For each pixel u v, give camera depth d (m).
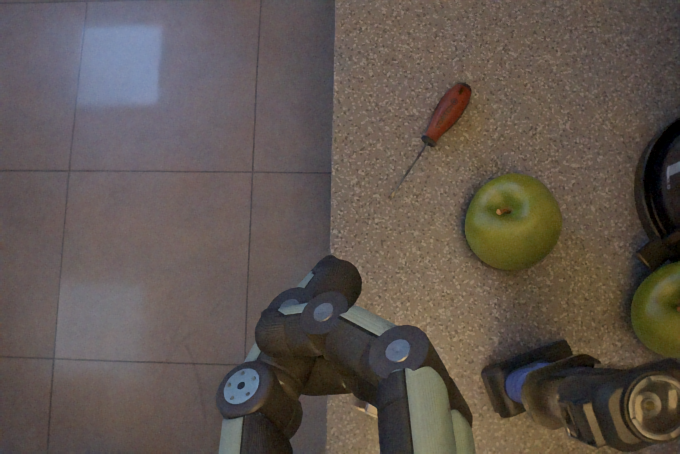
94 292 1.648
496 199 0.656
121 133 1.716
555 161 0.742
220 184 1.686
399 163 0.746
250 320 1.627
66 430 1.593
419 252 0.729
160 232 1.669
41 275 1.659
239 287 1.641
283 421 0.289
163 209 1.679
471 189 0.739
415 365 0.243
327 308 0.280
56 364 1.620
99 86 1.740
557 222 0.647
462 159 0.745
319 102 1.715
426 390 0.236
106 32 1.766
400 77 0.763
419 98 0.758
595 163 0.741
